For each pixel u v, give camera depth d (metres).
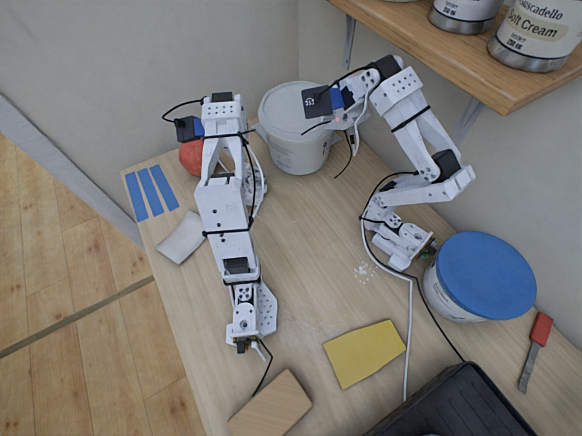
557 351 0.438
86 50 0.555
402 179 0.438
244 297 0.418
